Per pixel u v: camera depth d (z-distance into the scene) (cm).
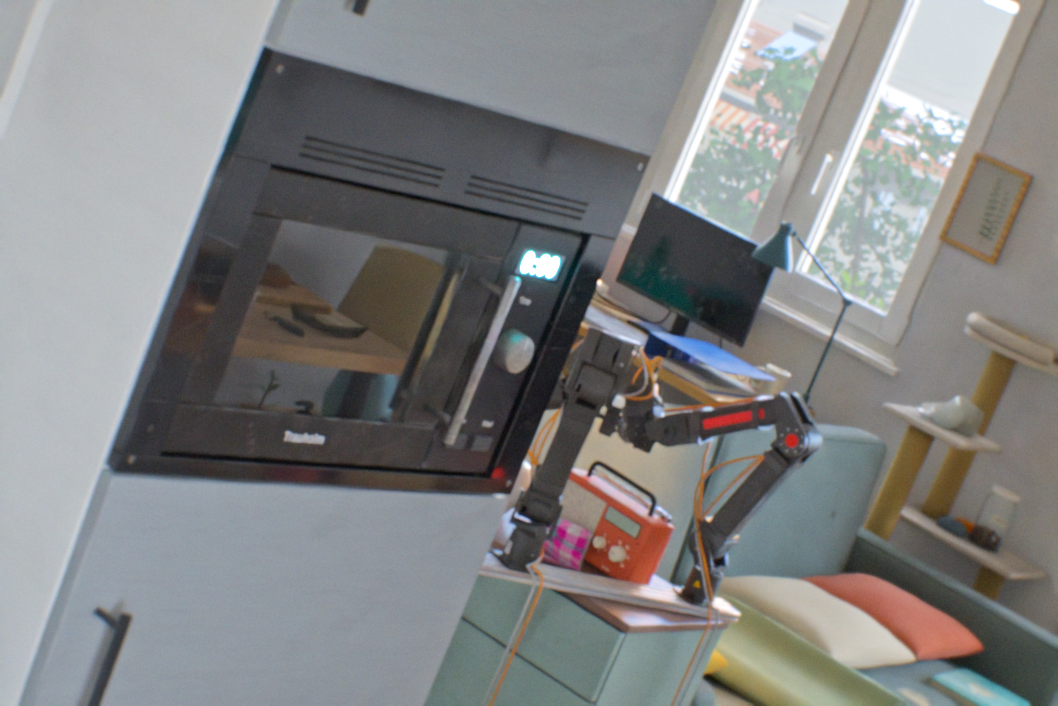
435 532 234.7
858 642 538.2
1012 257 677.0
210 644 214.4
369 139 201.6
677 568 554.7
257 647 220.2
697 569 415.4
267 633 220.5
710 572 412.8
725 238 716.8
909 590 616.1
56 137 203.0
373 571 229.4
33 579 199.6
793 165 732.5
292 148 194.6
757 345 727.5
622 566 415.2
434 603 240.1
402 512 228.9
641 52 226.6
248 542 212.4
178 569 206.3
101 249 198.0
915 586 615.3
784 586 554.8
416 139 206.5
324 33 191.4
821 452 589.6
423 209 212.3
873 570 623.4
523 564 391.1
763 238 736.8
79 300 199.1
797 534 595.1
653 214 733.7
